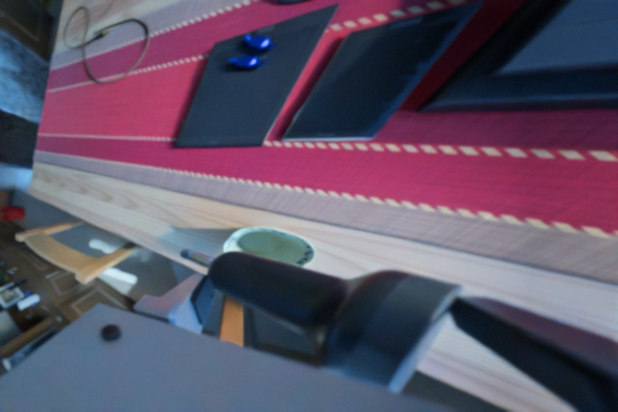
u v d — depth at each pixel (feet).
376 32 0.567
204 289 0.269
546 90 0.410
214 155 0.907
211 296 0.283
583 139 0.426
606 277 0.426
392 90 0.560
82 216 1.608
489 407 1.144
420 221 0.569
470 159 0.511
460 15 0.485
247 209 0.850
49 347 0.168
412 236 0.581
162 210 1.120
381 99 0.574
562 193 0.445
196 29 0.896
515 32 0.424
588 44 0.328
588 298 0.442
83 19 1.349
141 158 1.168
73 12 1.387
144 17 1.050
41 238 1.838
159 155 1.089
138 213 1.233
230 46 0.794
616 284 0.421
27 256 4.540
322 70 0.661
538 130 0.454
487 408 1.148
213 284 0.307
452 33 0.494
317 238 0.717
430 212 0.557
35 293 4.014
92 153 1.439
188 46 0.927
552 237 0.456
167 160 1.062
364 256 0.649
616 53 0.315
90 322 0.196
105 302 3.869
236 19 0.796
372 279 0.172
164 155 1.070
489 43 0.449
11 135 3.352
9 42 2.849
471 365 0.545
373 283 0.167
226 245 0.764
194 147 0.962
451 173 0.530
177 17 0.942
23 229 7.400
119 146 1.267
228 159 0.872
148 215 1.186
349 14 0.611
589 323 0.444
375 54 0.572
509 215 0.486
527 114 0.460
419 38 0.524
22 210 7.082
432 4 0.520
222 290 0.295
